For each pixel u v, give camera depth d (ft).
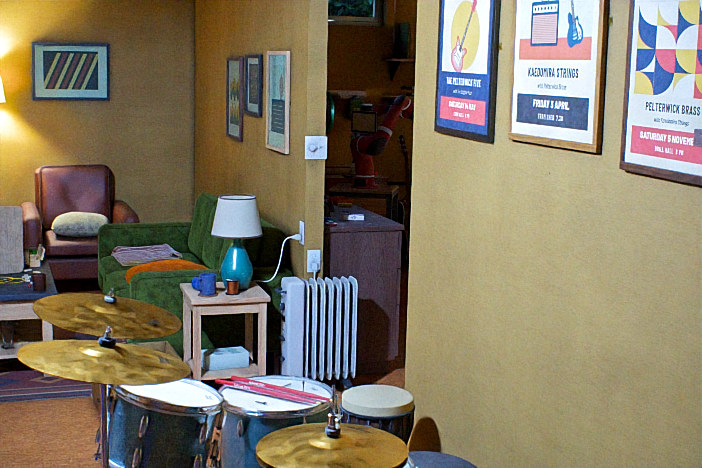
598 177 9.210
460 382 12.055
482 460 11.568
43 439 15.289
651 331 8.531
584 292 9.485
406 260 27.575
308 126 17.479
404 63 28.306
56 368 7.226
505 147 10.843
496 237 11.098
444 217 12.341
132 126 26.231
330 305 17.384
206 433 8.320
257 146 20.642
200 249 21.434
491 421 11.333
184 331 17.406
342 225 18.360
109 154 26.157
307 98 17.397
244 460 10.793
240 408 10.708
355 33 27.726
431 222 12.705
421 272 13.044
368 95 28.121
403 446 7.598
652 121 8.342
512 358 10.836
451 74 11.905
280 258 17.830
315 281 17.226
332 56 27.623
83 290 24.996
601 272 9.210
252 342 17.781
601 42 8.987
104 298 10.713
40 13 25.083
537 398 10.360
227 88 22.749
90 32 25.534
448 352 12.347
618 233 8.942
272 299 18.110
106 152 26.125
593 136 9.156
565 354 9.831
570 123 9.521
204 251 20.838
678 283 8.175
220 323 17.903
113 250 21.953
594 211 9.288
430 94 12.614
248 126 21.294
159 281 17.451
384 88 28.236
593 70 9.130
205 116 25.378
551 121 9.840
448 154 12.180
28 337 19.111
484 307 11.416
